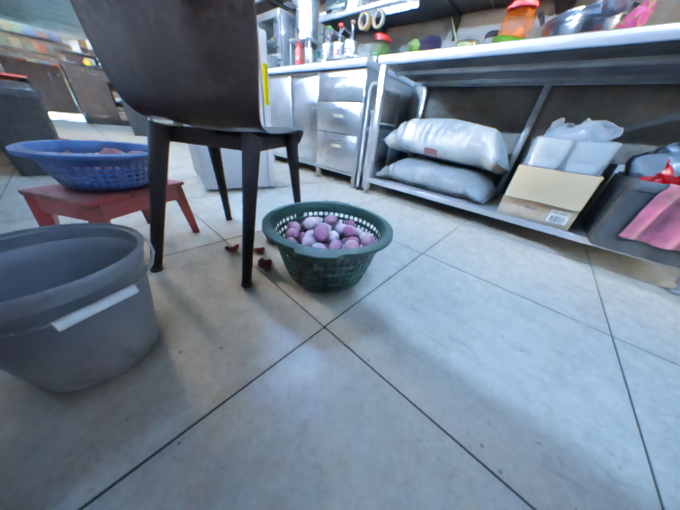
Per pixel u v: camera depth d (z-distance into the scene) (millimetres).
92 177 635
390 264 843
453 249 1017
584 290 826
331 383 430
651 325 688
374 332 550
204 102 501
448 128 1328
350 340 522
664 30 709
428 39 1240
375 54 1800
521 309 690
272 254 817
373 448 349
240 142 605
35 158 503
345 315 590
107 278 323
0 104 1110
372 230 756
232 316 547
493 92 1545
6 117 1139
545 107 1403
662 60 819
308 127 1995
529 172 1054
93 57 4083
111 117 4230
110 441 324
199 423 354
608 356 562
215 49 439
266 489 298
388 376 455
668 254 791
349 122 1653
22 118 1173
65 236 413
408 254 929
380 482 316
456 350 529
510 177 1635
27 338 284
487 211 1213
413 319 603
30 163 1258
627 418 432
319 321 563
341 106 1655
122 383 392
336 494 301
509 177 1639
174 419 355
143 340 424
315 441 349
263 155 1458
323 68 1616
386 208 1458
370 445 352
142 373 410
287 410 382
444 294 715
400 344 527
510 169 1576
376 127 1499
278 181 1786
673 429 423
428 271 828
